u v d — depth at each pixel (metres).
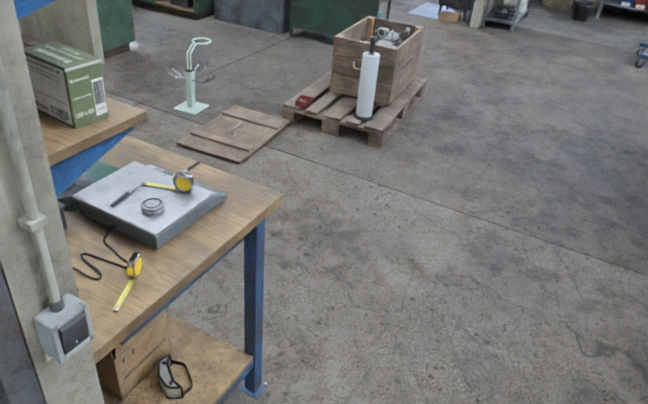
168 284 1.284
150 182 1.529
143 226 1.357
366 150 3.860
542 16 7.701
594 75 5.660
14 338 0.776
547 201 3.459
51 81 0.909
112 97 4.297
